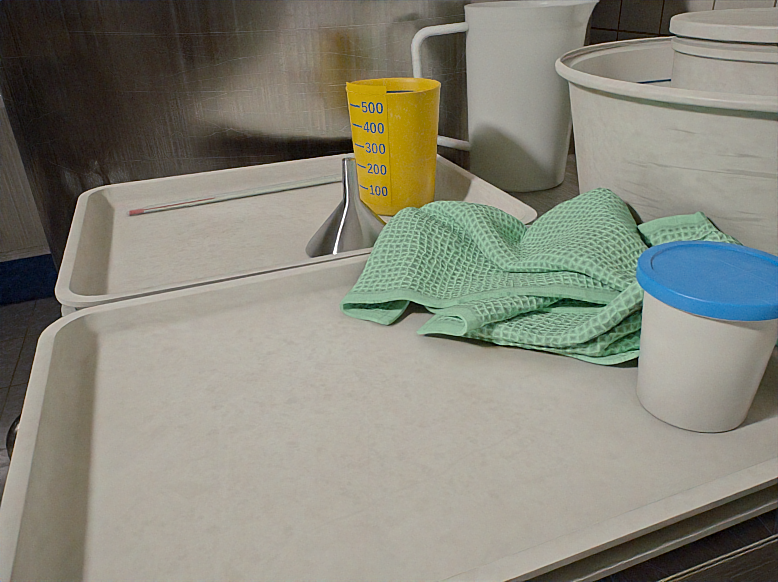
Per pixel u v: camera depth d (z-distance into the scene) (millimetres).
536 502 286
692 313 290
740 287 294
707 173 442
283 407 357
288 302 466
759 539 288
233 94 754
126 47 749
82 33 760
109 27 743
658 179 473
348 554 265
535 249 480
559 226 483
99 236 606
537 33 649
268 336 428
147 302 435
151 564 264
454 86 809
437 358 395
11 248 1835
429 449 321
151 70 754
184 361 404
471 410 348
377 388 369
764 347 297
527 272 454
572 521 276
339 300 471
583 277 417
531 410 345
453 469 307
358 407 354
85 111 814
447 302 423
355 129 600
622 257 419
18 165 1754
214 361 403
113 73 770
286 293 467
